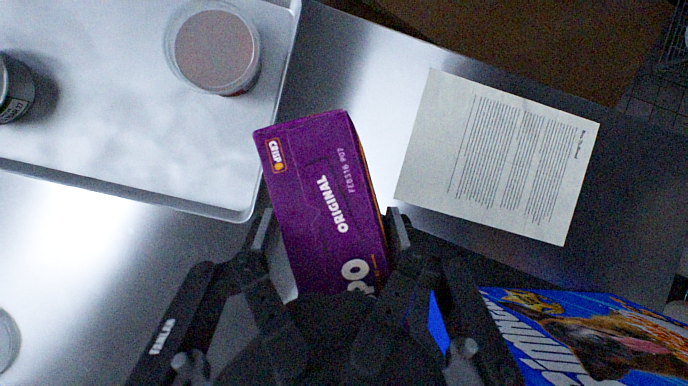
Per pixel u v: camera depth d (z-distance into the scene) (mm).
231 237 354
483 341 93
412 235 146
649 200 401
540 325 279
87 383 347
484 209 380
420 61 364
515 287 385
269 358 87
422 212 373
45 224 335
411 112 366
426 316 376
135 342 350
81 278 341
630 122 393
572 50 840
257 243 132
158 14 332
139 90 334
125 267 345
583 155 389
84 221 338
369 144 363
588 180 392
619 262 401
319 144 148
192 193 344
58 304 340
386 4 788
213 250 353
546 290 385
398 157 367
